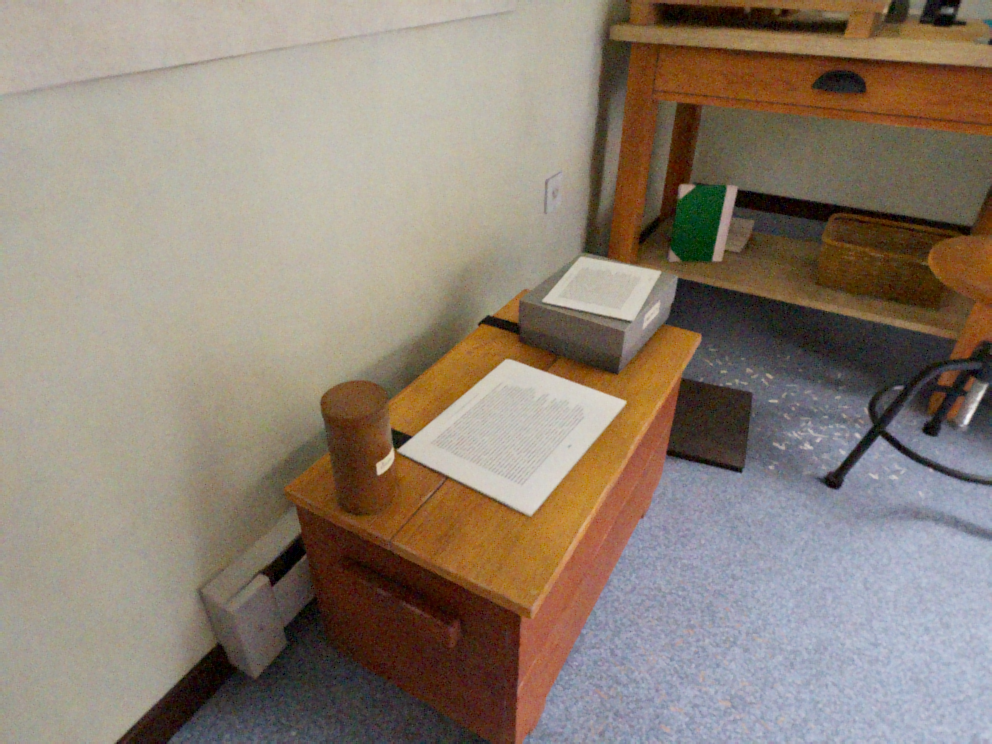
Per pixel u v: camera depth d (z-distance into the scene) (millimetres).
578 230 1809
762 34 1343
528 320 1091
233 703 983
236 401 879
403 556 758
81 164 620
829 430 1531
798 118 2539
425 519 784
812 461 1440
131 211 676
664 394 1002
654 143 2195
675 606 1127
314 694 995
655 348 1113
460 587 750
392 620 877
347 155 931
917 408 1604
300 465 1037
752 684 1009
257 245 834
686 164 2044
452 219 1223
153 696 900
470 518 786
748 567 1197
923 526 1281
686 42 1418
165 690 917
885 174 2482
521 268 1553
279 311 901
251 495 958
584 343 1049
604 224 1985
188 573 892
